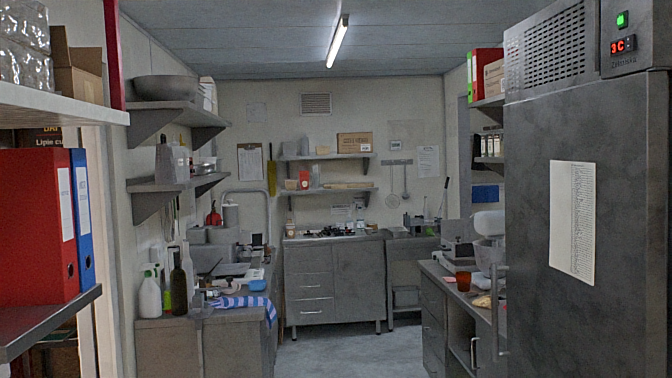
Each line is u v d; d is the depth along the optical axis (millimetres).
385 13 2534
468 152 4353
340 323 4739
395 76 4628
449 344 2837
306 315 4279
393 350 4050
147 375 2321
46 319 923
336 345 4202
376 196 4695
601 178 1162
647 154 1010
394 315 4783
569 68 1286
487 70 2945
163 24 2578
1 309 996
